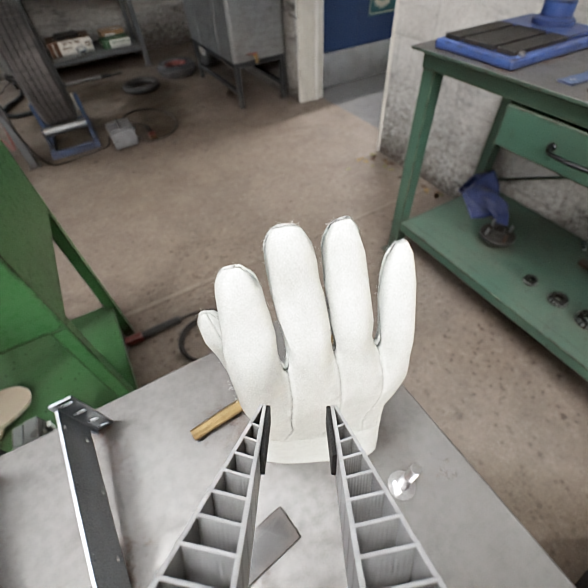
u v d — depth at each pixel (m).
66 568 0.286
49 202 2.117
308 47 2.654
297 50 2.653
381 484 0.118
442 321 1.414
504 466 1.052
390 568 0.096
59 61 3.420
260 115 2.800
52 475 0.335
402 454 0.334
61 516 0.311
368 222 1.847
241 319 0.174
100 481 0.312
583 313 1.137
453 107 1.712
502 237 1.365
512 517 0.296
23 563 0.289
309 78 2.823
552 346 1.112
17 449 0.353
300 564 0.282
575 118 0.798
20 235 0.681
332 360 0.199
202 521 0.106
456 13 1.505
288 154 2.360
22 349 1.192
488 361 1.286
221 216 1.939
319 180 2.132
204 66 3.294
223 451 0.344
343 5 2.757
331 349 0.196
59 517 0.311
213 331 0.204
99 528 0.272
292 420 0.215
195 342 1.401
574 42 0.937
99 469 0.322
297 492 0.317
